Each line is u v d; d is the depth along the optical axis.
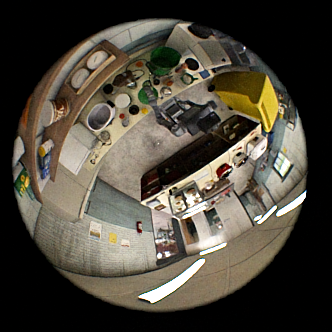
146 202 1.973
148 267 1.665
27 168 0.126
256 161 3.371
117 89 0.667
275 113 0.532
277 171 1.883
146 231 2.777
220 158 1.494
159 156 2.379
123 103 0.670
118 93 0.706
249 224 2.525
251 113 1.022
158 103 0.850
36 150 0.279
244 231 2.497
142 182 2.537
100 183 2.448
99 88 0.612
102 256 1.117
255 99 0.532
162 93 0.696
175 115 1.554
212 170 1.662
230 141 1.794
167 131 1.990
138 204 3.389
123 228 2.168
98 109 0.726
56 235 0.608
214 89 1.290
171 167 2.515
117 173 2.514
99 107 0.711
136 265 1.501
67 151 0.684
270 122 0.661
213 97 1.542
